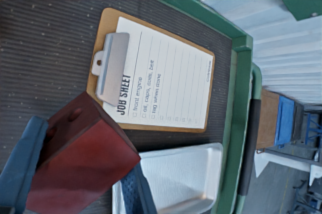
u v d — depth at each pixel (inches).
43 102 6.47
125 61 8.24
